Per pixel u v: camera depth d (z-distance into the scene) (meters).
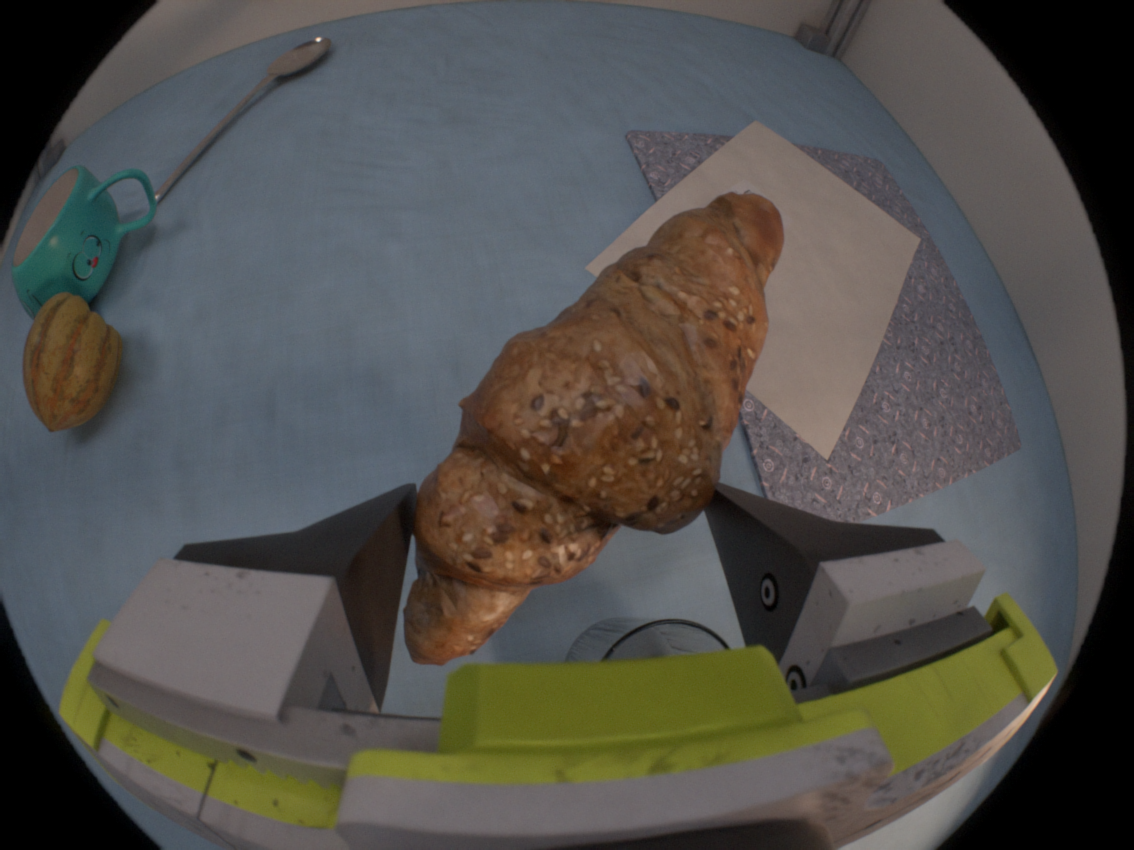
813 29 0.533
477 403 0.115
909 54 0.425
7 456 0.228
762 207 0.130
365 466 0.275
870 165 0.443
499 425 0.106
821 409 0.317
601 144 0.390
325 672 0.065
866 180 0.429
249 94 0.365
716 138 0.409
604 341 0.106
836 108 0.490
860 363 0.336
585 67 0.437
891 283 0.374
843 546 0.084
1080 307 0.293
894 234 0.398
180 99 0.386
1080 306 0.292
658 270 0.116
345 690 0.072
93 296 0.275
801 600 0.081
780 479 0.296
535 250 0.340
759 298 0.121
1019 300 0.405
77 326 0.205
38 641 0.185
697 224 0.121
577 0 0.506
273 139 0.361
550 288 0.329
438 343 0.306
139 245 0.310
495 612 0.119
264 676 0.053
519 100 0.402
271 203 0.334
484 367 0.304
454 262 0.329
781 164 0.409
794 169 0.410
